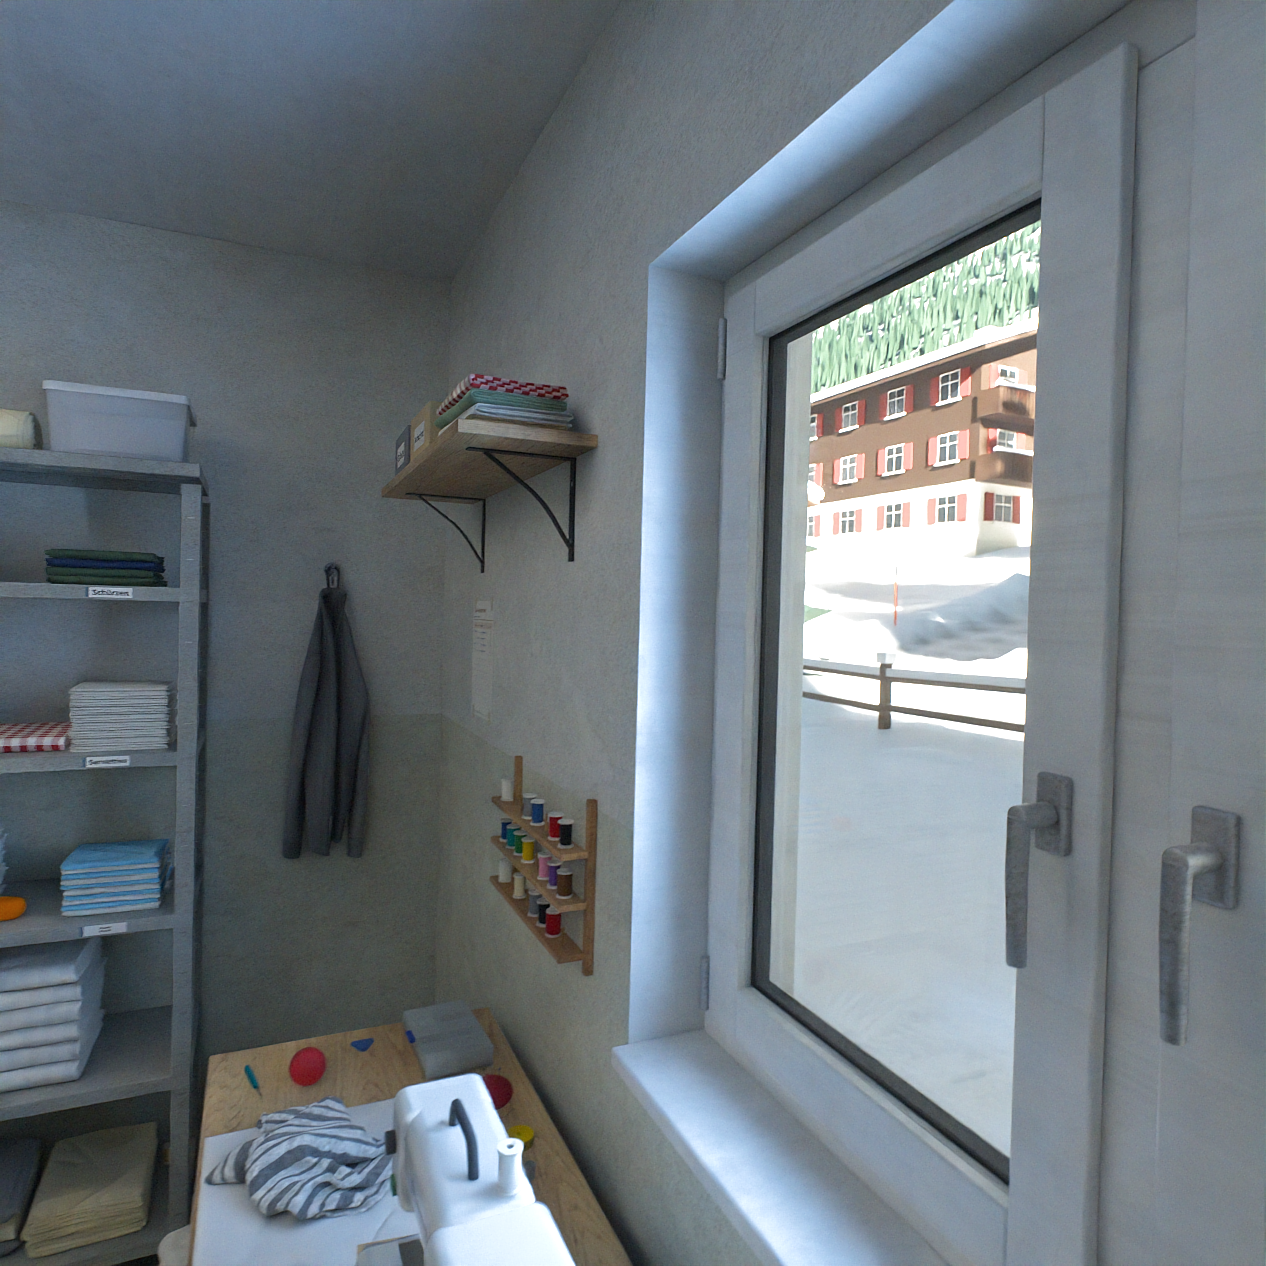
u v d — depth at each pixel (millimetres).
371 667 2484
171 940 2284
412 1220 1187
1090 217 697
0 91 1642
